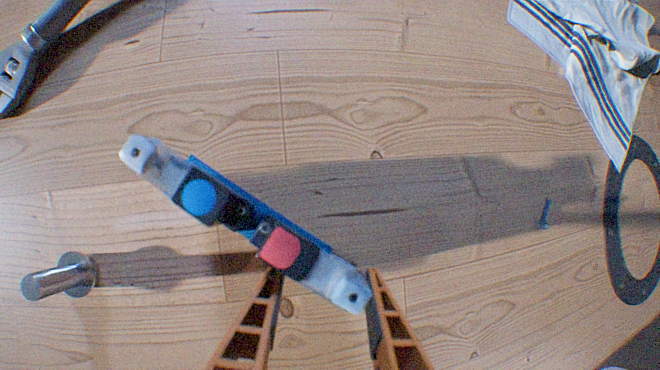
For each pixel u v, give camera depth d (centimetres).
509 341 21.2
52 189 16.0
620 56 27.1
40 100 16.1
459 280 20.6
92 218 16.5
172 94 18.1
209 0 18.9
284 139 19.1
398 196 20.2
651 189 27.5
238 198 11.3
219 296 17.7
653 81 30.4
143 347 16.4
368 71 20.6
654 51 26.7
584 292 23.3
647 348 26.0
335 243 19.2
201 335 17.2
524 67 23.7
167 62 18.1
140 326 16.5
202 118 18.3
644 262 26.2
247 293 18.0
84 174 16.6
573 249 23.2
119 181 17.0
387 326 9.7
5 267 14.7
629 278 24.9
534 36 24.3
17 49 14.5
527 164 22.7
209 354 17.2
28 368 14.3
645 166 27.5
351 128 20.0
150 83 17.8
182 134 18.0
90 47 17.1
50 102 16.3
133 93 17.6
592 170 24.6
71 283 13.5
